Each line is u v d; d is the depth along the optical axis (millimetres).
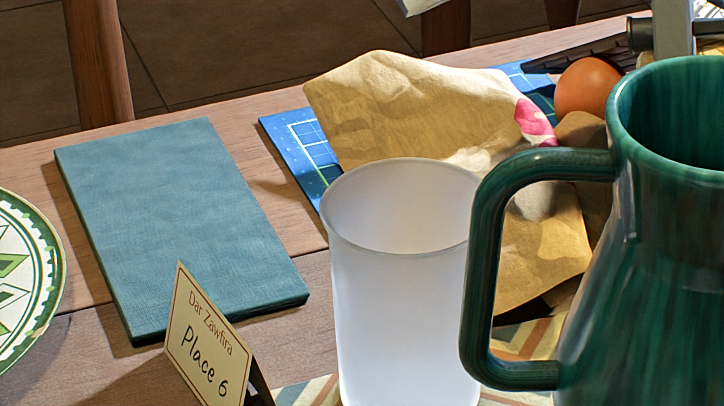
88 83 1072
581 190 859
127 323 809
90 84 1071
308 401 765
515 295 805
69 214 902
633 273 598
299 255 867
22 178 933
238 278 836
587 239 820
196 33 2619
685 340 591
